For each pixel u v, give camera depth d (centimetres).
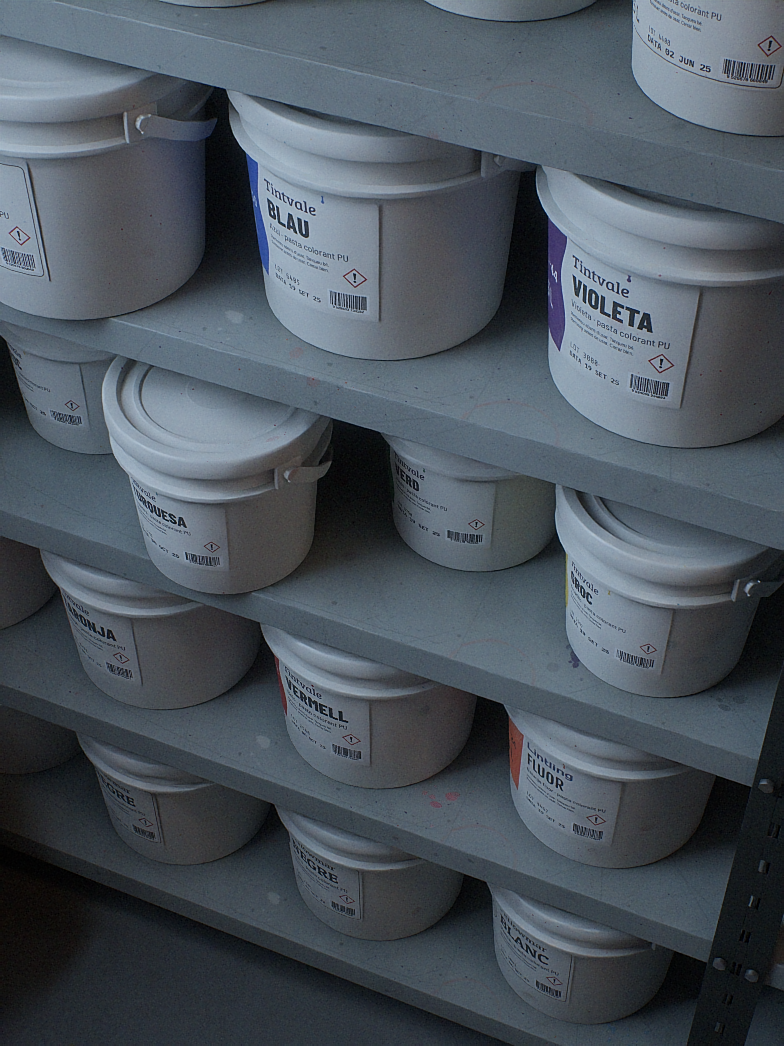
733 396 115.5
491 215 119.6
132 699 165.8
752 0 94.2
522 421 120.7
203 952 191.1
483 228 119.7
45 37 113.6
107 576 151.7
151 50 110.7
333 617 141.3
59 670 169.9
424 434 123.2
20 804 190.3
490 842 155.9
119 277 126.1
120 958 190.5
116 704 166.9
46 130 115.6
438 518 141.1
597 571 127.7
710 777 149.5
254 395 136.4
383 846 163.3
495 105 103.0
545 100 103.3
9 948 191.3
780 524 115.3
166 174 122.7
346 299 121.3
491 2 108.9
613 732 136.1
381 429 124.6
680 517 118.5
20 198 120.2
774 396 117.7
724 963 148.8
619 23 109.8
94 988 187.8
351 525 148.9
